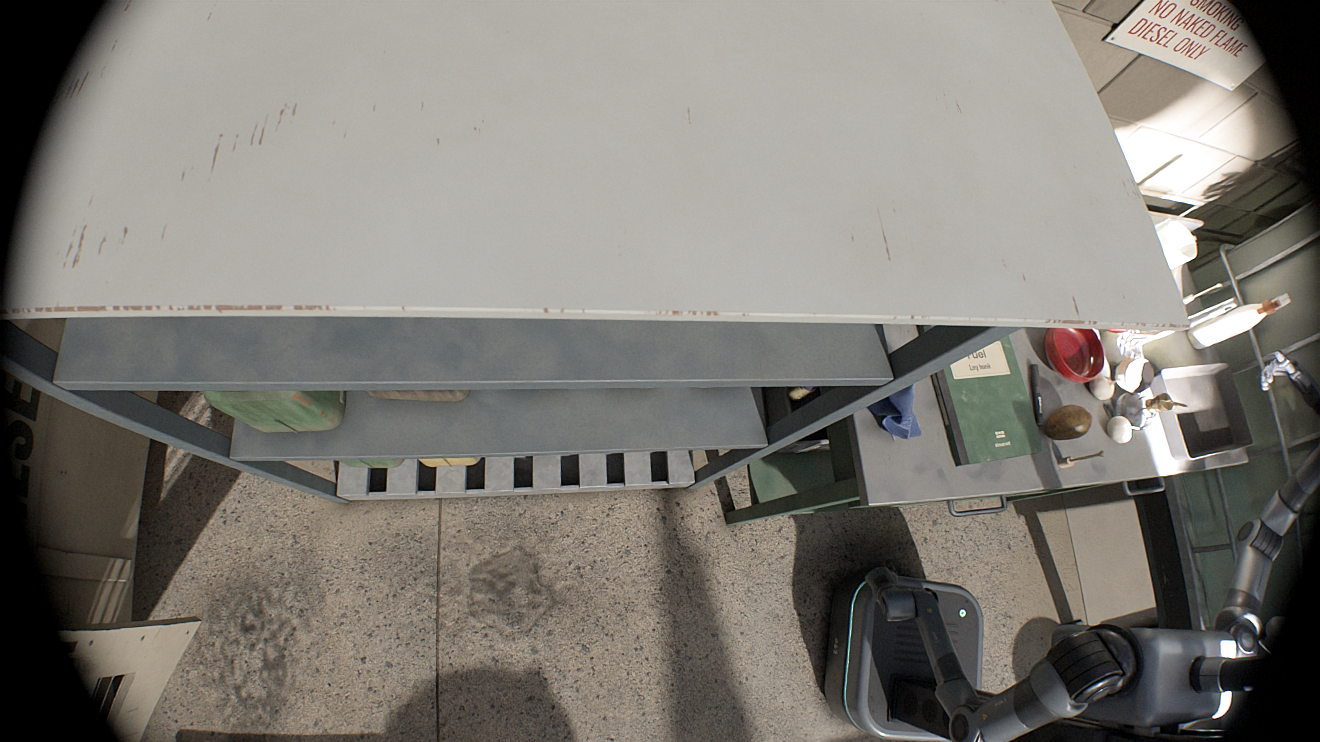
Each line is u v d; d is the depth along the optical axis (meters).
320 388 0.627
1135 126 1.138
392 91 0.355
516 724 1.563
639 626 1.719
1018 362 1.213
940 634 1.250
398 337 0.645
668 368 0.699
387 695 1.518
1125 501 2.231
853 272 0.379
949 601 1.678
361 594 1.592
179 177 0.308
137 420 0.713
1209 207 1.463
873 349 0.768
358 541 1.637
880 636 1.603
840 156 0.412
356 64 0.357
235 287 0.295
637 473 1.711
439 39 0.376
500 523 1.737
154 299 0.283
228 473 1.616
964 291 0.394
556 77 0.384
